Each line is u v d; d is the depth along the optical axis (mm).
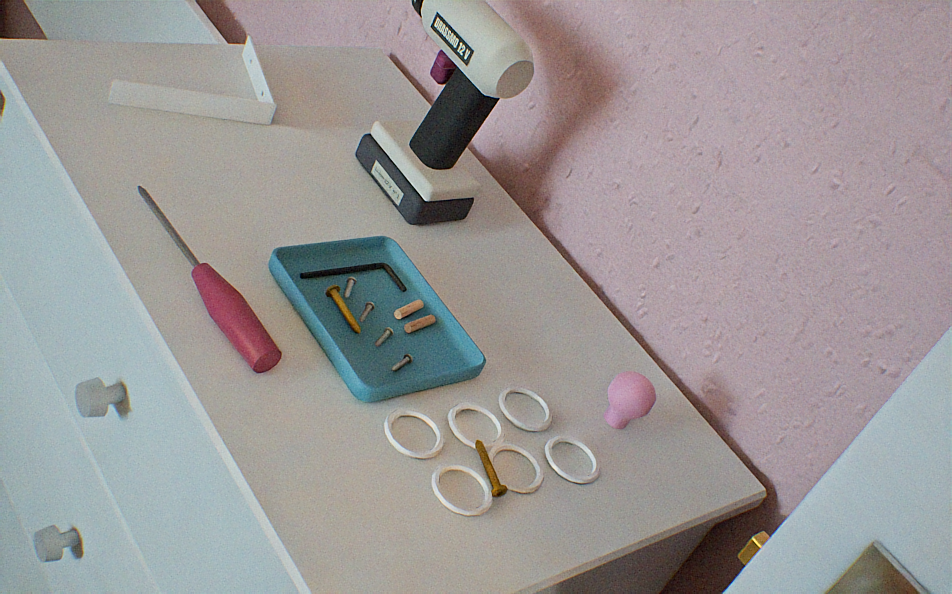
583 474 901
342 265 973
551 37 1135
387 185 1074
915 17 858
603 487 899
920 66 859
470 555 791
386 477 815
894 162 882
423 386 889
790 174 951
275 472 777
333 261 972
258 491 759
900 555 594
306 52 1231
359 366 886
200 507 849
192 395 802
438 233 1072
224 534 825
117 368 930
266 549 743
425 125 1053
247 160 1038
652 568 1009
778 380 981
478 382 934
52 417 1045
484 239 1096
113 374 937
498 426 896
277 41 1496
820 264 939
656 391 1023
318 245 957
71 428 1015
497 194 1168
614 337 1060
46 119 966
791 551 641
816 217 938
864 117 897
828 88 917
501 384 943
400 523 788
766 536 678
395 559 763
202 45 1156
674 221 1046
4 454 1150
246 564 806
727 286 1010
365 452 825
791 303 964
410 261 990
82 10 1755
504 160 1203
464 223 1103
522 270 1082
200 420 791
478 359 936
